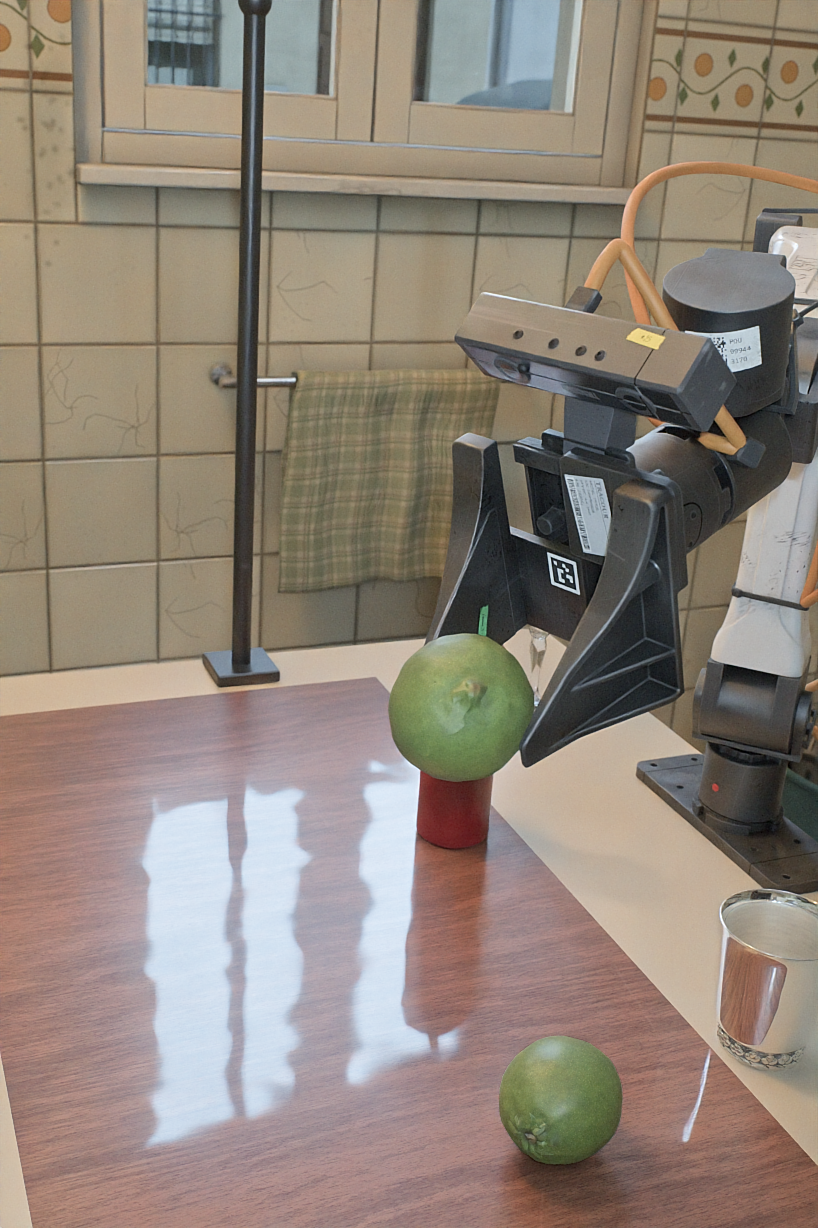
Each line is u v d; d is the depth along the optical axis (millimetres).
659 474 561
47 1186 671
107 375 1746
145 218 1695
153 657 1912
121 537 1831
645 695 582
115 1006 804
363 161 1816
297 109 1756
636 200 767
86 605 1846
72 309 1700
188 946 865
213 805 1036
